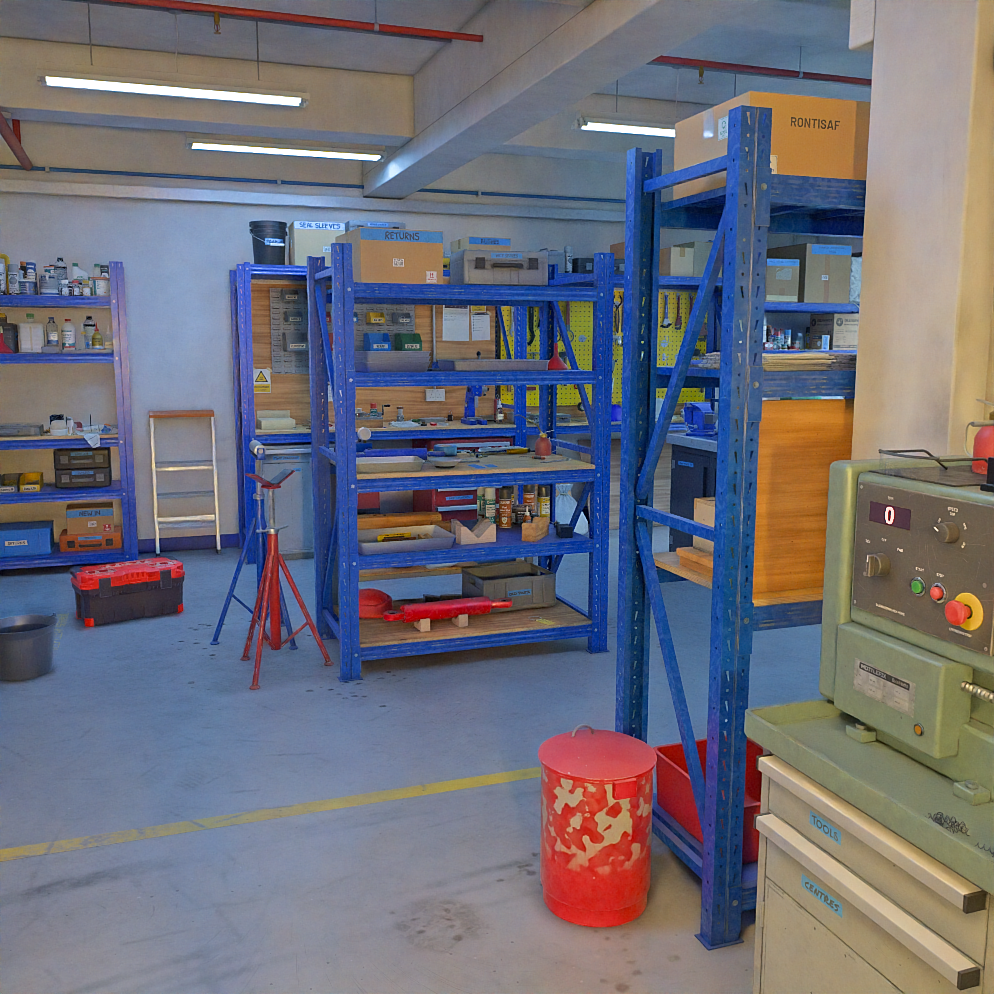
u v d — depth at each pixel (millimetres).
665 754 2879
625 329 2694
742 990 2261
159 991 2254
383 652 4378
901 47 2114
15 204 6426
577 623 4690
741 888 2422
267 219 6971
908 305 2129
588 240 7817
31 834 2974
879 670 1726
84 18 4752
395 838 2954
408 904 2606
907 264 2126
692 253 7498
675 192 2595
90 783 3320
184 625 5188
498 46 4411
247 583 6103
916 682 1644
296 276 7033
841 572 1829
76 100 5179
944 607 1603
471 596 4958
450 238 7437
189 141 5812
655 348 2692
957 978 1390
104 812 3115
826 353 2510
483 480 4427
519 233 7615
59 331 6616
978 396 2051
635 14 3210
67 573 6360
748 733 1847
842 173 2347
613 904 2488
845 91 6093
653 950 2409
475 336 7521
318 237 6562
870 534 1760
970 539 1545
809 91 6094
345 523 4239
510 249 7032
